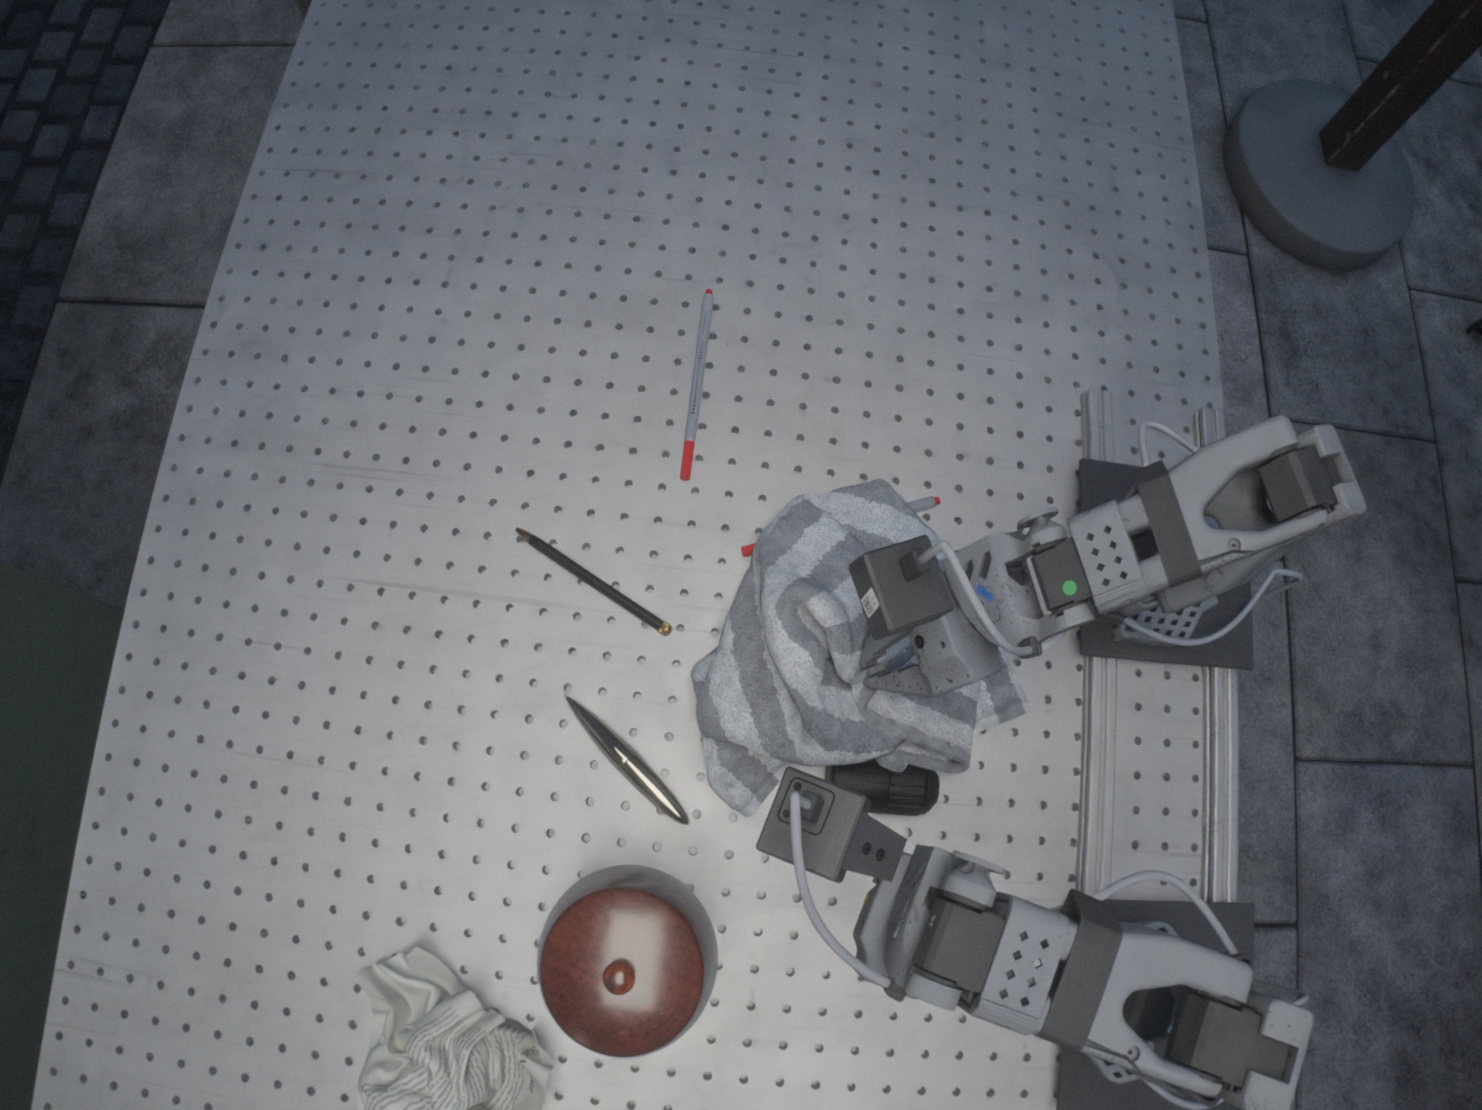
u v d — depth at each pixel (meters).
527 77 0.805
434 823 0.633
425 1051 0.541
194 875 0.614
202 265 1.580
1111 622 0.621
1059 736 0.666
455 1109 0.536
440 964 0.594
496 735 0.652
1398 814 1.395
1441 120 1.807
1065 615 0.482
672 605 0.682
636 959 0.485
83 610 0.742
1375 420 1.590
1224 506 0.499
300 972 0.600
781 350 0.739
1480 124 1.813
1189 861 0.643
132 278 1.569
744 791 0.633
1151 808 0.653
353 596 0.674
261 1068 0.581
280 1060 0.583
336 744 0.644
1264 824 1.384
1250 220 1.696
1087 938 0.374
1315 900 1.354
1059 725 0.668
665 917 0.496
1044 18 0.852
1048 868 0.640
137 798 0.626
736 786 0.631
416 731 0.650
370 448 0.705
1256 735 1.423
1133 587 0.461
